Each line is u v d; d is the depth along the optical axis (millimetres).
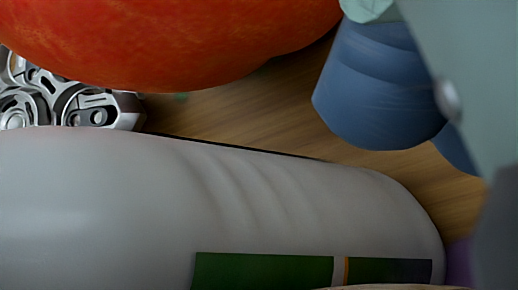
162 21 169
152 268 124
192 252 129
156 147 140
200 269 129
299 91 217
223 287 133
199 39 174
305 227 151
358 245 160
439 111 76
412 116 76
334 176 171
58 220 120
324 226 155
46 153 127
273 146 220
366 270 159
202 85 195
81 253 119
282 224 146
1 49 262
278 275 142
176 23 169
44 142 130
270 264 140
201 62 184
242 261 136
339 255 155
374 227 166
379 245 165
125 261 122
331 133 210
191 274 129
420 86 74
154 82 187
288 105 219
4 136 131
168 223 128
